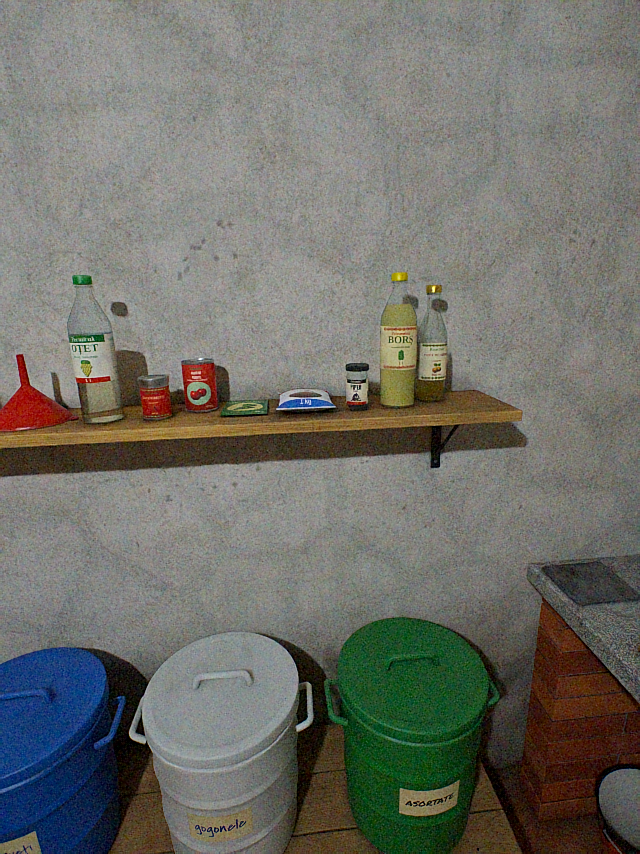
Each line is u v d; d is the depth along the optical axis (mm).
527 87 970
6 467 1078
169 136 934
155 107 918
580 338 1136
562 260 1078
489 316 1098
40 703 986
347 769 1090
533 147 1004
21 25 862
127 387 1059
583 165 1023
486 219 1034
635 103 1003
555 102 983
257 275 1020
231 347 1055
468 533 1253
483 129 988
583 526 1278
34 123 904
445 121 974
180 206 970
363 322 1072
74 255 974
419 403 1009
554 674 1217
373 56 930
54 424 904
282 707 959
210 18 884
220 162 952
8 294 981
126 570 1181
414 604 1295
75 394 1050
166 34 887
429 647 1115
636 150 1027
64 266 976
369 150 974
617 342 1146
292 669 1057
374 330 1080
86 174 934
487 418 925
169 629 1235
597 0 940
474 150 995
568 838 1302
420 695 982
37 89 889
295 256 1016
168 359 1049
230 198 975
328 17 905
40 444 851
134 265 989
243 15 891
